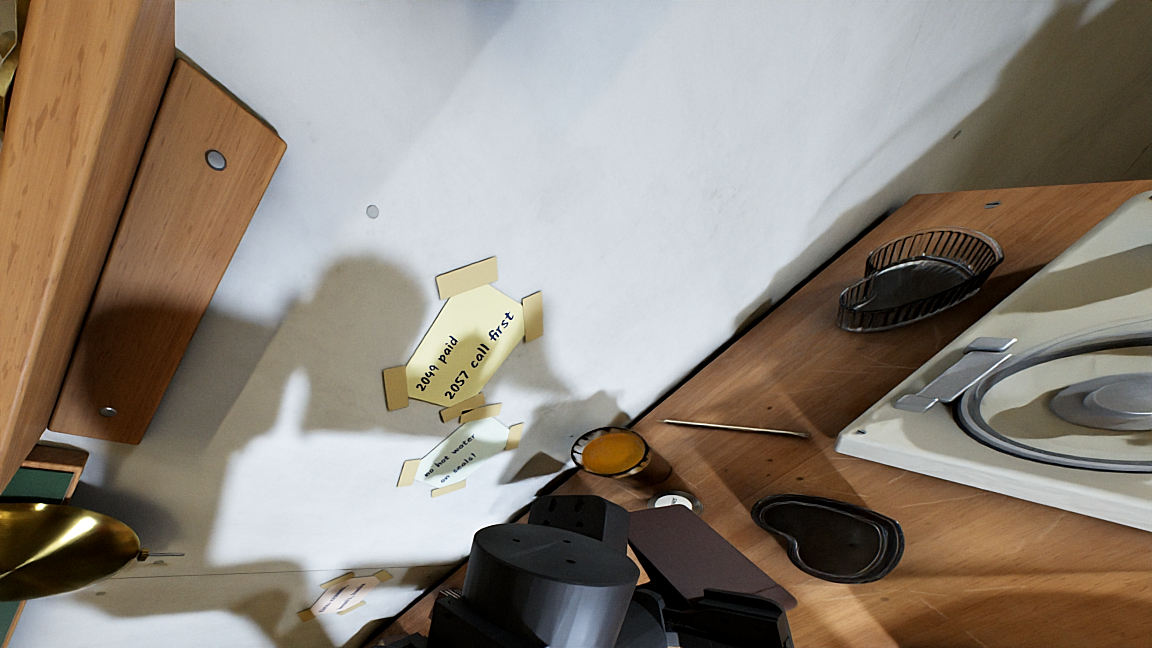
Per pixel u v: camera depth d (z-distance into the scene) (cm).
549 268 25.3
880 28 22.3
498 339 27.9
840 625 30.3
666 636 18.6
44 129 7.5
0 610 24.6
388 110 15.9
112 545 22.8
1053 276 24.0
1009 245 30.0
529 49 16.3
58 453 20.0
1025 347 24.0
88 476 22.6
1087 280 23.1
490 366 29.7
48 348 11.4
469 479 41.9
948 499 28.4
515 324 27.5
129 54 7.4
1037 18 26.6
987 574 26.3
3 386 10.4
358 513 37.7
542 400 36.4
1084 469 21.3
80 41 6.9
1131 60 34.9
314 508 34.1
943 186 37.5
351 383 25.6
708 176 25.0
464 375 29.2
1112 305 22.3
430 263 21.6
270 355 21.7
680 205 25.9
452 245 21.3
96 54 7.1
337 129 15.7
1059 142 40.4
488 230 21.6
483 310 25.4
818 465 34.0
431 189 18.8
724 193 26.7
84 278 12.4
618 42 17.5
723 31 18.9
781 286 38.9
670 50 18.6
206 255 16.0
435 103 16.4
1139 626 22.3
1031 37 27.7
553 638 12.0
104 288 15.4
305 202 17.1
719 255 31.3
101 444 21.5
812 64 22.2
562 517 20.2
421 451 34.4
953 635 26.6
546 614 11.9
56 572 22.1
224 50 12.9
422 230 20.1
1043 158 41.6
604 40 17.2
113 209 12.3
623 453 37.0
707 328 39.0
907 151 31.4
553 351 31.7
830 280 37.4
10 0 10.7
